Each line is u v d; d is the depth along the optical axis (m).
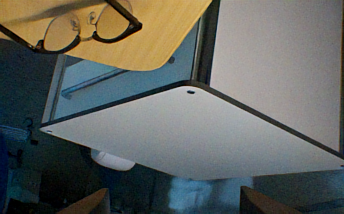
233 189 5.627
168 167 1.115
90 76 0.912
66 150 4.987
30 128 4.037
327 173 4.349
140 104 0.740
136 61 0.598
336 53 0.938
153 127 0.841
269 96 0.771
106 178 6.132
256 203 0.119
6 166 3.978
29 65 2.972
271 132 0.775
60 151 5.071
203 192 6.073
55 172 6.254
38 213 7.472
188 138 0.873
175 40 0.532
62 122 0.894
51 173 6.364
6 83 3.339
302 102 0.831
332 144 0.872
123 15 0.419
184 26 0.500
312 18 0.900
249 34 0.764
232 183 5.327
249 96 0.737
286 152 0.867
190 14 0.477
